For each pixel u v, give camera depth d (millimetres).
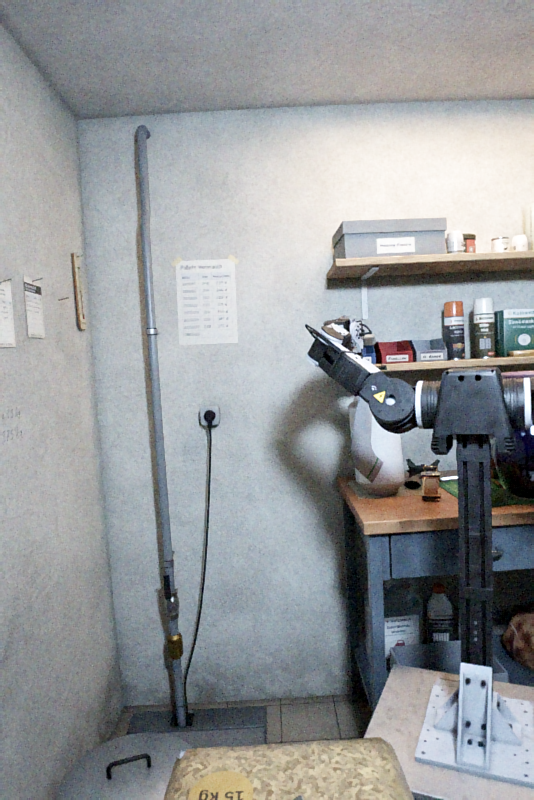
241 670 1966
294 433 1906
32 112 1448
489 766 971
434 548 1386
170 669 1962
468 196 1856
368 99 1799
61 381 1579
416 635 1759
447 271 1822
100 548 1838
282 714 1880
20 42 1357
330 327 1228
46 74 1521
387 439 1573
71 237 1720
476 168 1850
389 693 1236
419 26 1393
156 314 1872
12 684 1172
